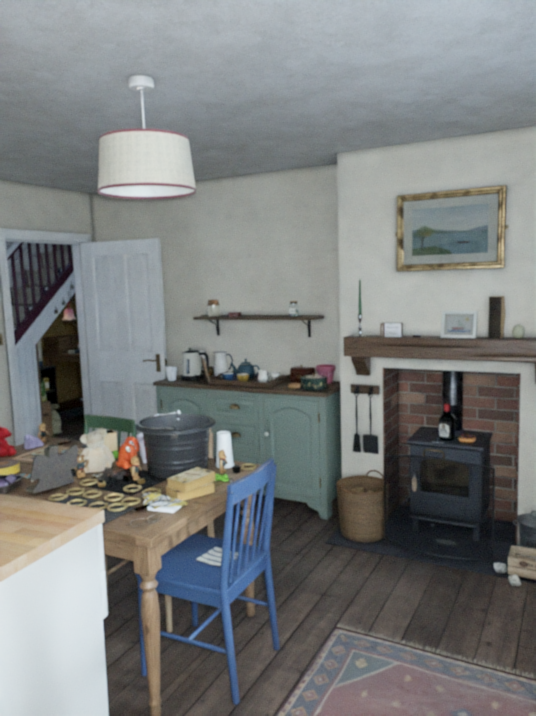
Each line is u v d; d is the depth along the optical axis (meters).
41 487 2.634
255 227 4.596
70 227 5.101
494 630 2.821
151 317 4.978
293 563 3.518
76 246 5.262
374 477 3.959
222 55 2.118
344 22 1.879
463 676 2.502
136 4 1.716
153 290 4.934
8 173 4.253
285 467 4.224
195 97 2.593
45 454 2.673
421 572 3.372
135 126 3.049
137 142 2.207
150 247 4.891
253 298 4.684
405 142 3.626
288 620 2.944
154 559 2.239
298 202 4.408
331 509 4.187
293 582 3.302
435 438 3.817
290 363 4.609
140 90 2.355
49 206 4.897
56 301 6.549
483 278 3.561
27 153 3.617
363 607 3.038
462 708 2.324
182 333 5.038
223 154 3.796
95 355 5.289
